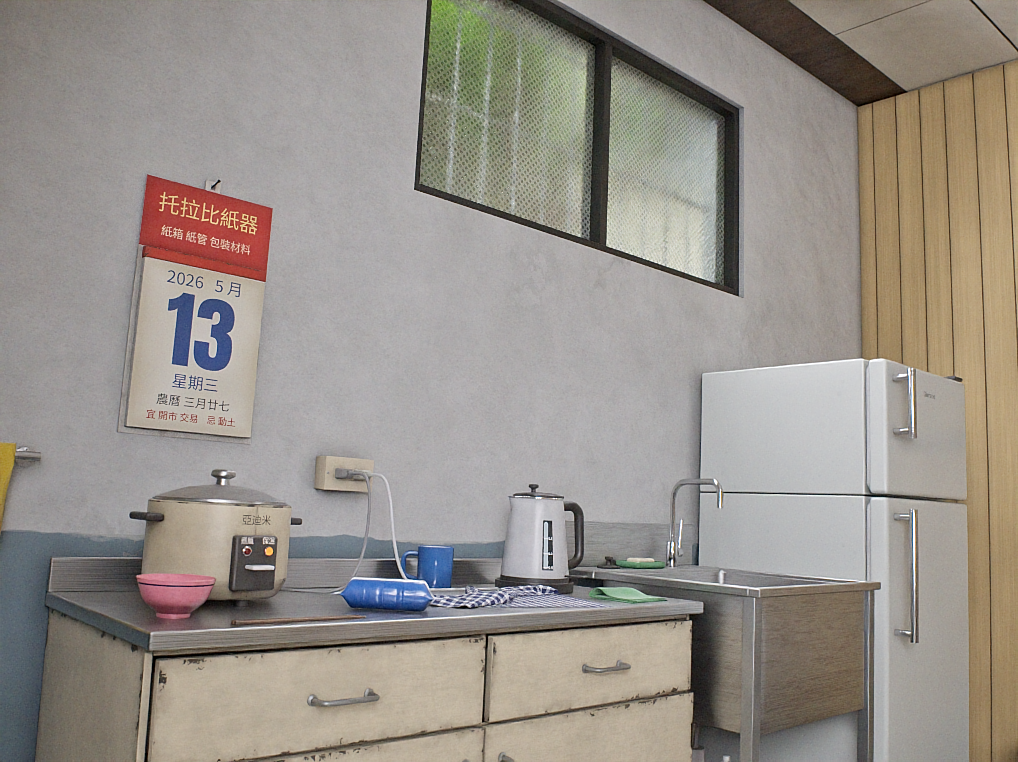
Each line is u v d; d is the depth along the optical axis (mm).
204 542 1446
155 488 1701
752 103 3234
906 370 2472
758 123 3250
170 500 1468
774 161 3303
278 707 1298
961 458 2686
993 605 3135
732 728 1908
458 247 2252
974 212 3369
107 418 1652
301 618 1355
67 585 1546
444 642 1507
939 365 3396
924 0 2968
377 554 2023
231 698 1251
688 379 2844
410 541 2086
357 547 1990
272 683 1295
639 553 2531
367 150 2090
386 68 2145
